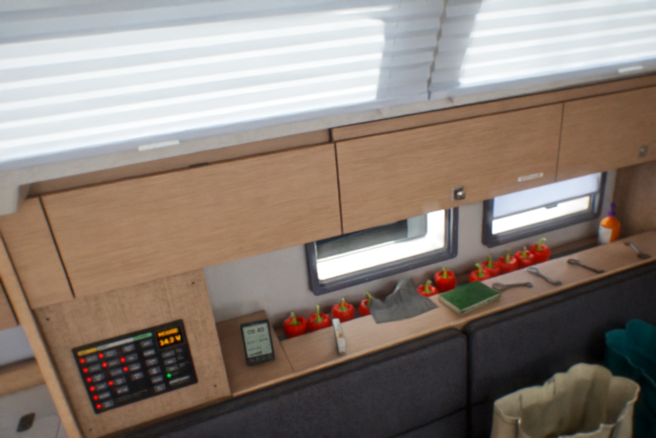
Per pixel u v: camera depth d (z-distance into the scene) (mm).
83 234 988
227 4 708
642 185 1991
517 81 992
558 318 1559
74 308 1053
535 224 2032
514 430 1259
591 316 1612
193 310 1158
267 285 1668
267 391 1294
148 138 806
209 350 1213
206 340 1200
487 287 1653
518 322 1507
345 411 1355
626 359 1488
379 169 1185
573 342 1616
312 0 743
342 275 1770
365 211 1213
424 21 838
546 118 1316
